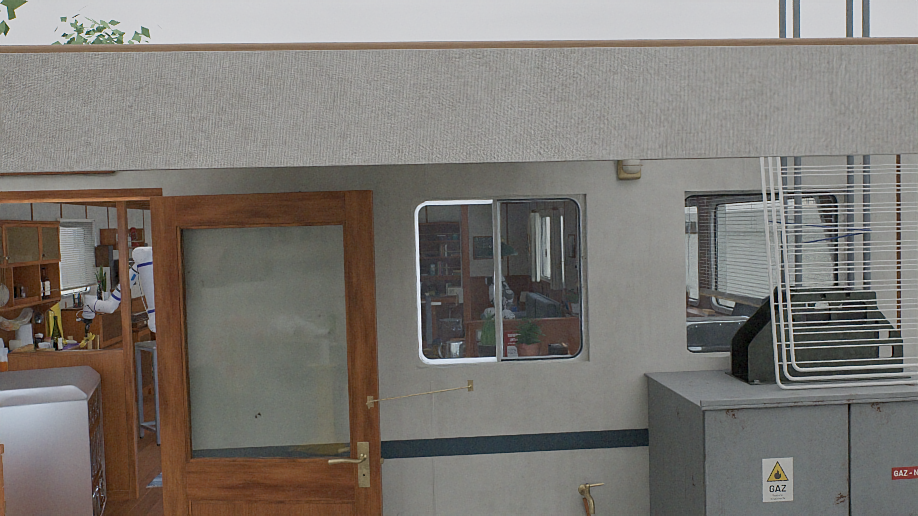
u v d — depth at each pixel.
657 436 2.956
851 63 0.931
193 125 0.875
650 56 0.912
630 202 3.027
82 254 8.101
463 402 3.009
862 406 2.527
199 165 0.878
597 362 3.043
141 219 10.124
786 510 2.522
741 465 2.504
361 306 2.796
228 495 2.868
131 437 5.440
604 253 3.027
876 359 2.713
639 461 3.073
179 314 2.851
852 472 2.534
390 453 2.993
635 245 3.035
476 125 0.900
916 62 0.937
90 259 8.318
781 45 0.926
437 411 3.003
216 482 2.869
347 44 0.888
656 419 2.961
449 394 3.004
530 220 10.969
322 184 2.934
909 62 0.936
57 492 4.584
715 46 0.917
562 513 3.058
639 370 3.057
